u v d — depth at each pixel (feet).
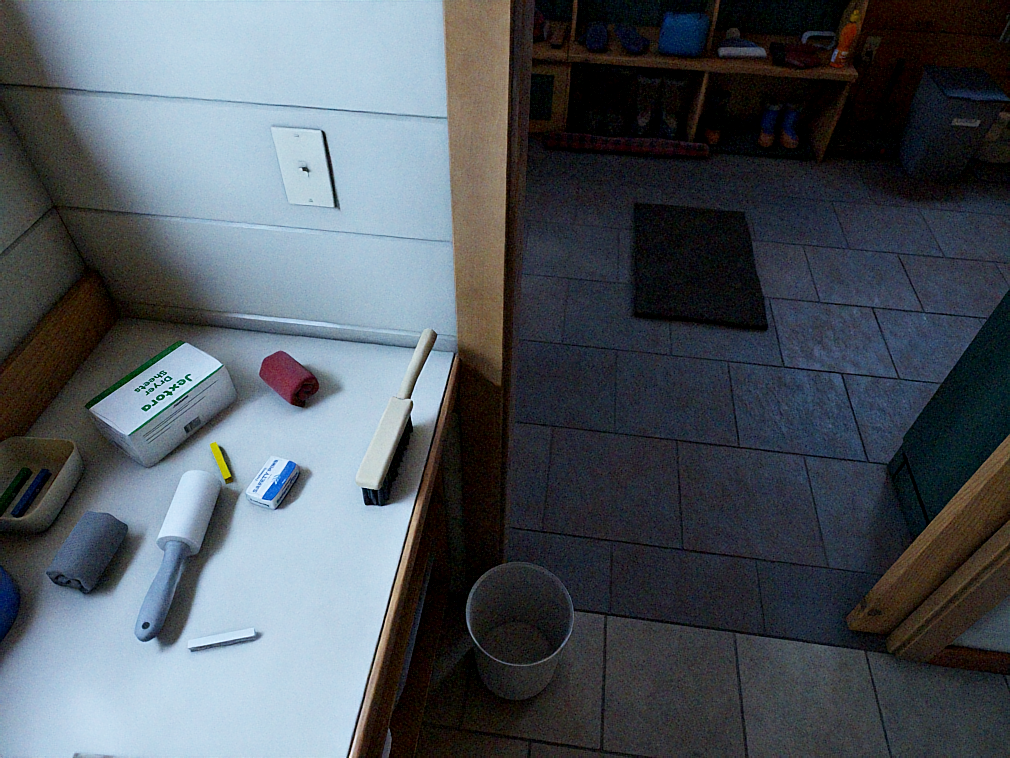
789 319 8.507
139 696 2.450
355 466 3.180
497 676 4.912
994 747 5.096
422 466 3.187
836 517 6.488
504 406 4.007
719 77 11.863
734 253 9.399
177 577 2.697
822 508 6.556
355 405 3.446
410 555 2.868
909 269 9.284
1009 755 5.059
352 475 3.144
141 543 2.880
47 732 2.362
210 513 2.897
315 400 3.466
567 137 11.302
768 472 6.845
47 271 3.392
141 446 3.053
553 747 5.046
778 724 5.183
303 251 3.385
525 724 5.154
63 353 3.468
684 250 9.440
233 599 2.713
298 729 2.382
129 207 3.331
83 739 2.348
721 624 5.729
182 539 2.740
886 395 7.620
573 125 12.097
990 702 5.322
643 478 6.768
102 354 3.673
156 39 2.703
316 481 3.117
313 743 2.351
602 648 5.570
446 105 2.736
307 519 2.976
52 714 2.403
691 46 10.295
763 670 5.466
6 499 2.966
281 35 2.624
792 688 5.371
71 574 2.600
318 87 2.755
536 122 11.451
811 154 11.308
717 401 7.514
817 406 7.484
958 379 5.867
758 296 8.706
